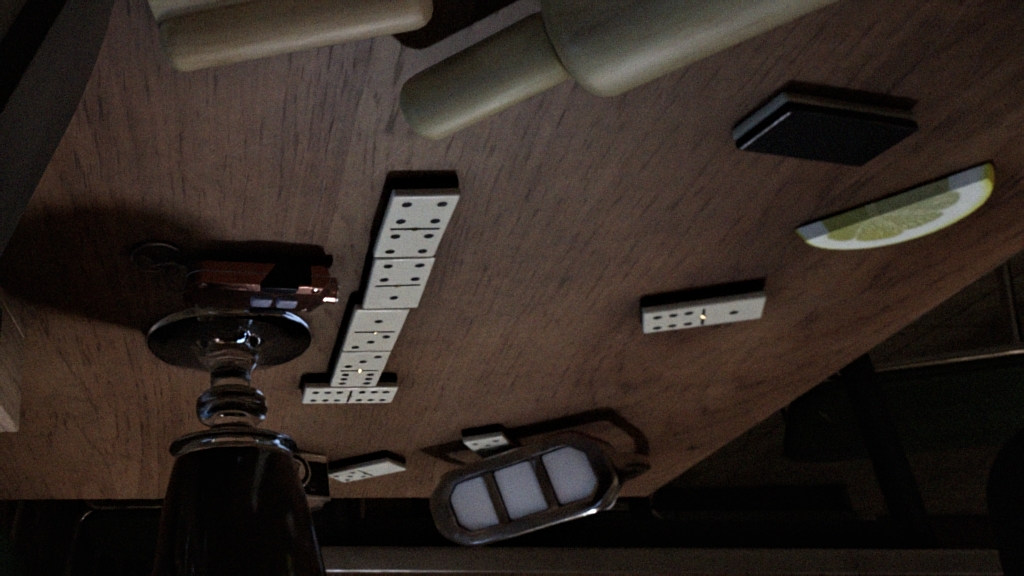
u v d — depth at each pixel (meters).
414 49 0.301
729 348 0.501
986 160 0.352
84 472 0.702
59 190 0.373
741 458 3.259
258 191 0.373
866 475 3.421
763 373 0.530
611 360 0.515
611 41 0.246
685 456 0.660
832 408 1.477
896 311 0.461
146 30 0.295
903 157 0.350
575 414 0.589
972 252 0.411
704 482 3.510
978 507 3.787
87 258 0.421
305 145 0.346
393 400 0.570
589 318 0.470
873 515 3.887
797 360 0.514
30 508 2.620
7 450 0.658
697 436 0.623
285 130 0.339
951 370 1.395
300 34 0.263
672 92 0.319
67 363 0.524
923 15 0.287
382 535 1.065
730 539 1.060
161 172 0.362
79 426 0.614
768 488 3.563
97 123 0.336
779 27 0.292
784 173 0.360
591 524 1.069
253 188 0.371
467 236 0.402
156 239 0.406
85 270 0.430
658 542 1.059
